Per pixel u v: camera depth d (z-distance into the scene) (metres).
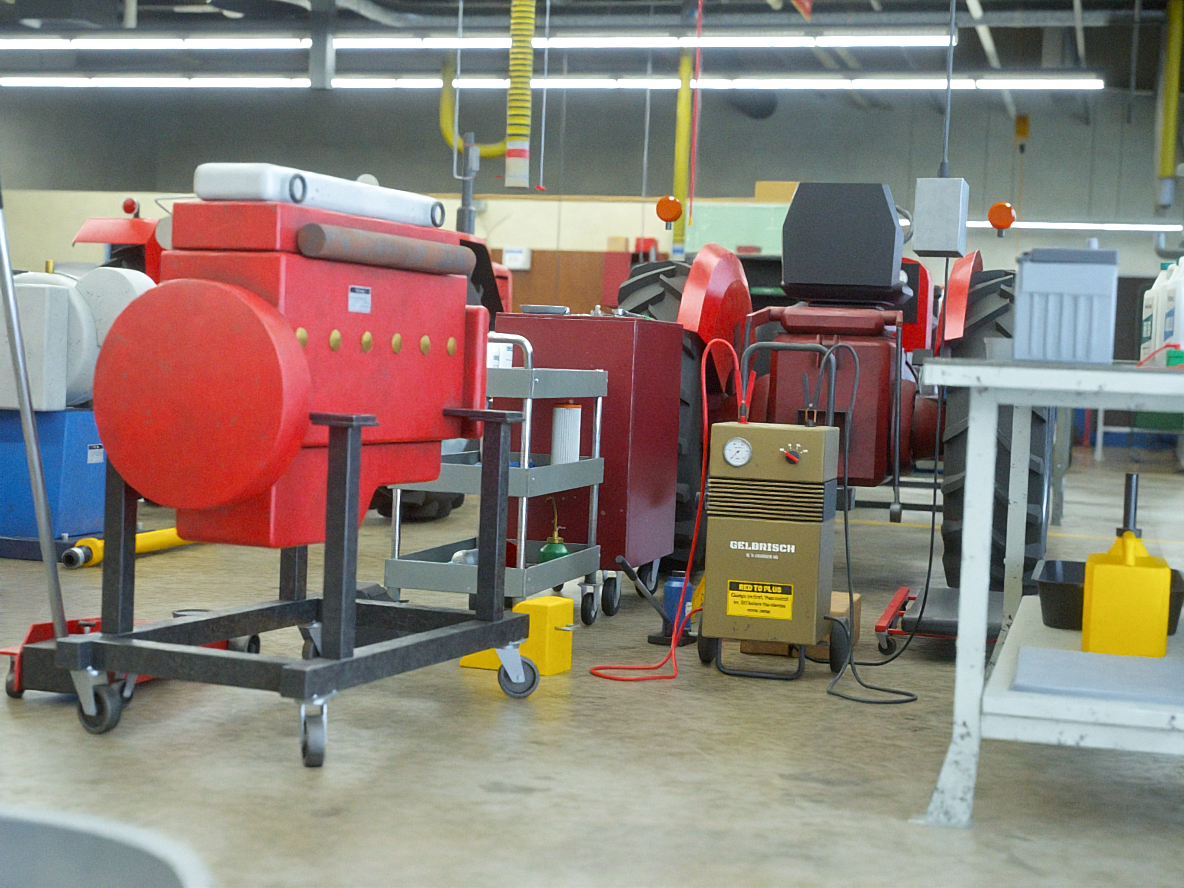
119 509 3.916
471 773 3.628
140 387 3.723
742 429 4.834
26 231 22.499
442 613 4.485
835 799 3.539
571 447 5.587
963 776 3.362
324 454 3.941
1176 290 4.185
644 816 3.343
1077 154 23.444
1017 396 3.319
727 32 16.552
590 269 20.595
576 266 20.636
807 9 14.358
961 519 6.495
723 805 3.453
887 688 4.753
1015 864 3.125
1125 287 19.375
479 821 3.258
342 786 3.476
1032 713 3.322
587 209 20.640
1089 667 3.633
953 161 23.850
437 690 4.505
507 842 3.125
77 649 3.801
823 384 6.821
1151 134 23.202
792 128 24.382
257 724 4.011
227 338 3.638
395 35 17.414
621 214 20.540
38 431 6.874
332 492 3.710
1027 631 4.228
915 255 24.016
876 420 6.775
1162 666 3.687
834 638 4.960
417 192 25.786
